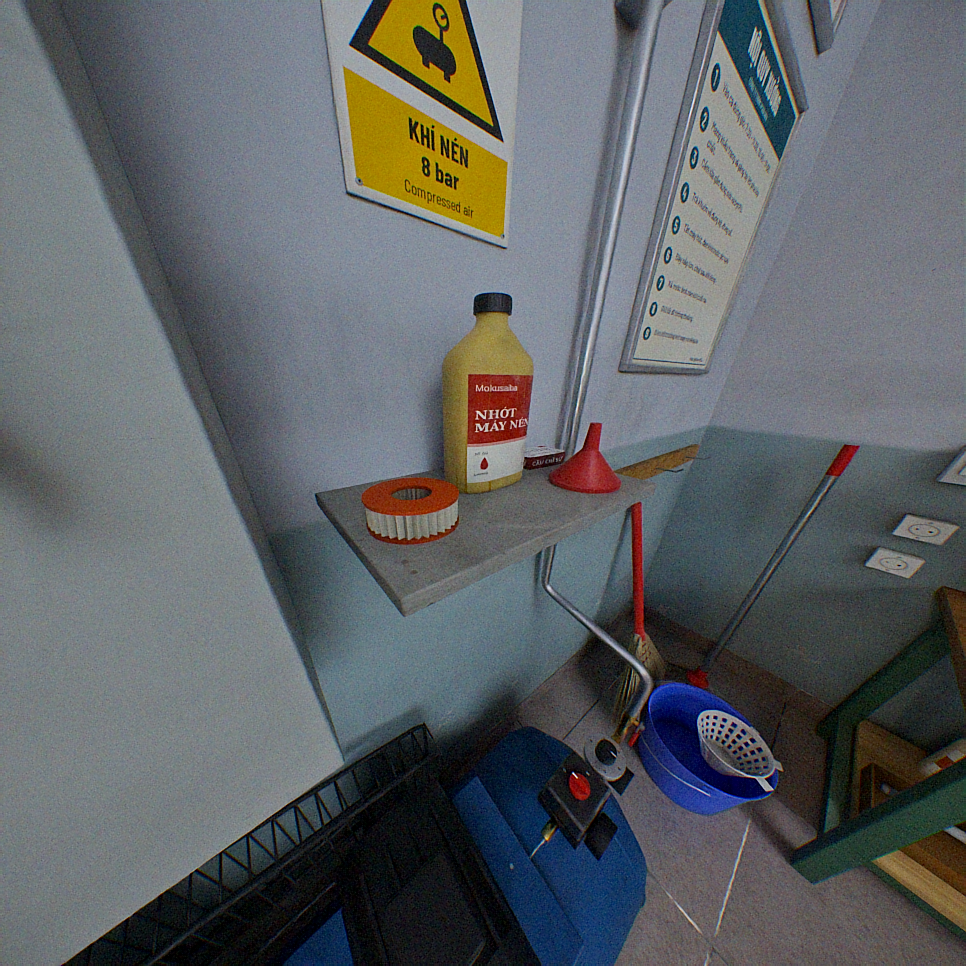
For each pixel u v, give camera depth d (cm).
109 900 13.6
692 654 128.1
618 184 34.4
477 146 26.9
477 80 25.0
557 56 28.4
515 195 31.2
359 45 20.2
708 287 63.1
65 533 8.2
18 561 7.9
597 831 47.5
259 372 24.2
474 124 26.1
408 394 32.7
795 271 79.6
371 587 40.3
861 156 67.7
